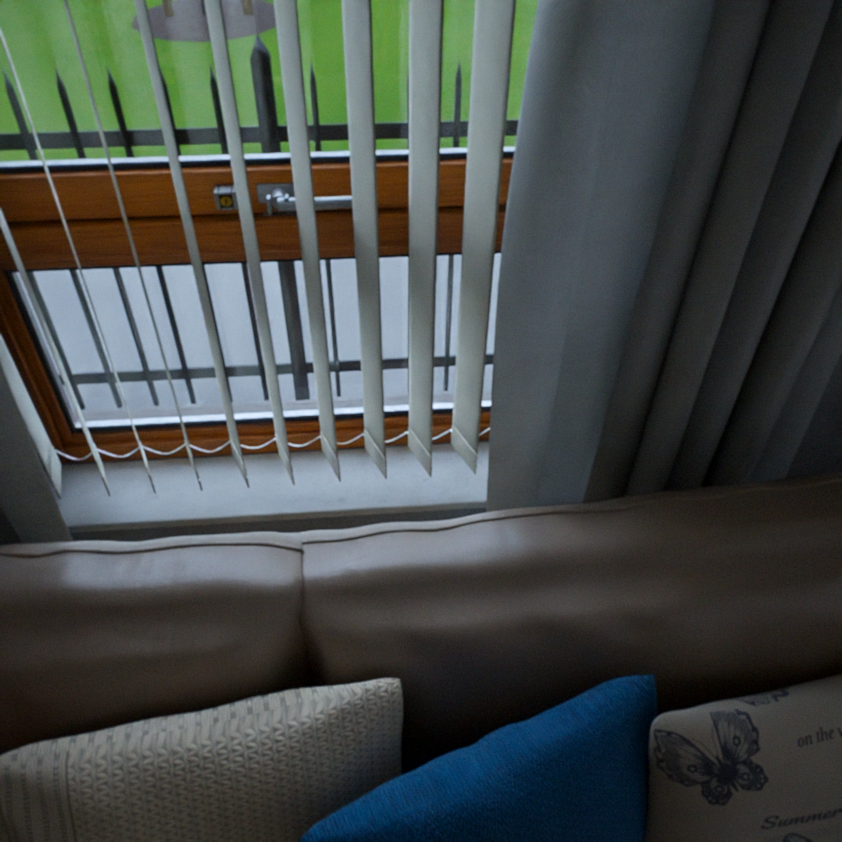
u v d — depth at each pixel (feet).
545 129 2.532
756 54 2.598
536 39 2.449
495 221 3.371
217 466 4.718
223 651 2.800
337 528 4.601
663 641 2.916
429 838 2.502
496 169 3.230
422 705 3.042
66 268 3.869
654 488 3.875
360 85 3.032
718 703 2.788
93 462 4.737
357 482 4.632
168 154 3.273
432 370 3.924
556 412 3.756
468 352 4.042
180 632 2.818
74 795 2.470
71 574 2.872
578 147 2.530
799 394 3.664
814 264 3.055
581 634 2.890
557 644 2.927
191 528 4.483
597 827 2.741
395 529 3.141
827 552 2.991
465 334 4.007
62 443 4.642
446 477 4.669
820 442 4.453
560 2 2.293
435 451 4.831
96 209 3.645
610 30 2.290
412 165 3.396
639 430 3.801
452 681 2.988
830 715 2.763
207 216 3.740
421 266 3.646
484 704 3.038
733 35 2.454
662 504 3.135
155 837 2.540
